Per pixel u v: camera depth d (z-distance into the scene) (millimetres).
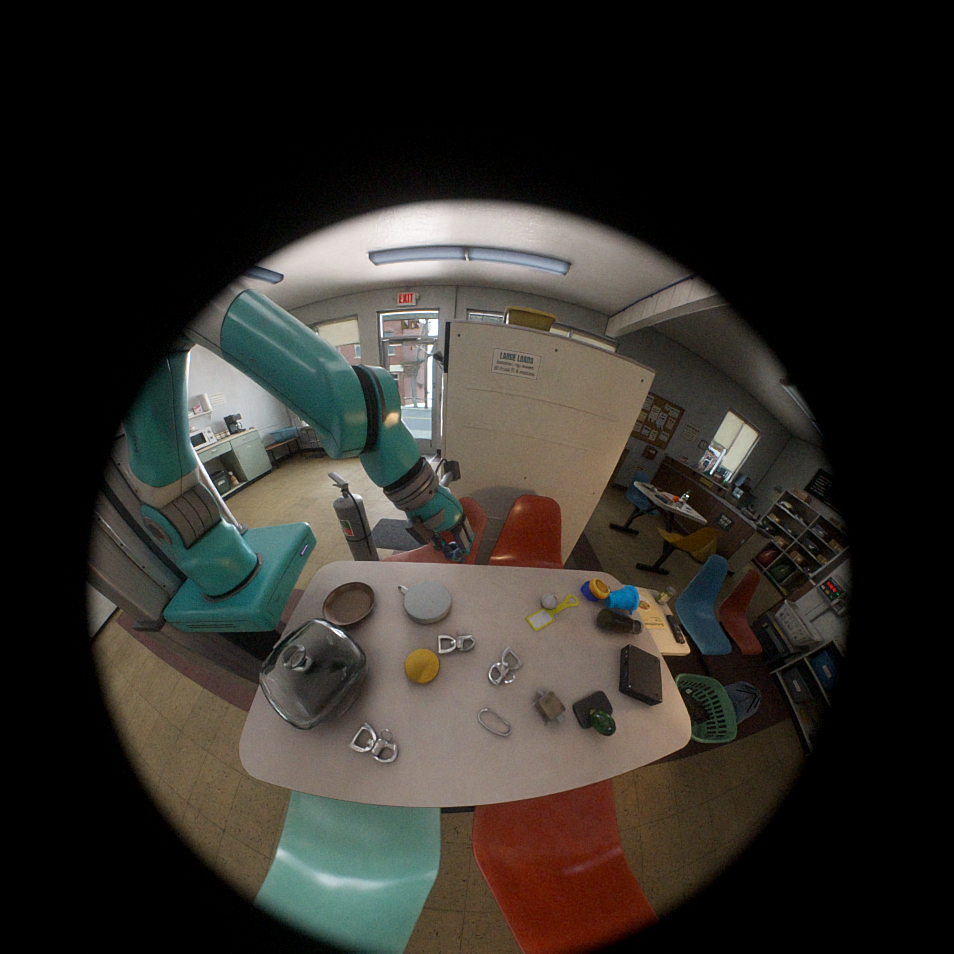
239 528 392
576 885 259
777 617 1169
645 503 2324
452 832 633
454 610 553
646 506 2275
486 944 301
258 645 507
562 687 436
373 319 2142
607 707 395
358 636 471
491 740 355
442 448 898
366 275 1377
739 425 2283
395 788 283
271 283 923
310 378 96
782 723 813
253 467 2622
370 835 372
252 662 471
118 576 140
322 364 93
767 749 714
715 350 1368
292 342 79
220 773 555
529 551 1133
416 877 291
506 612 566
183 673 793
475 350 584
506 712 393
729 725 742
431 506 207
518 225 635
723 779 673
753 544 1807
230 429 2140
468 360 614
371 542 1440
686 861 426
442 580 622
